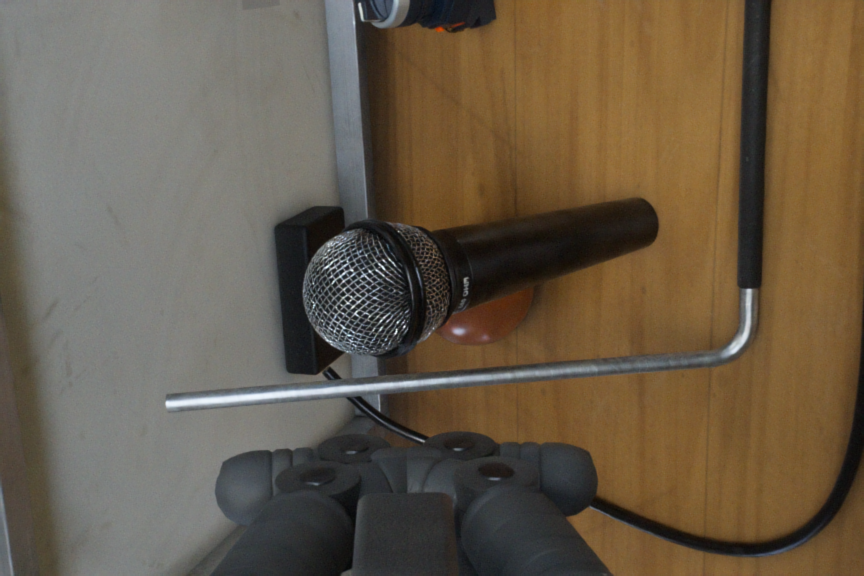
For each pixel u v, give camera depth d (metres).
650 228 0.560
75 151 0.484
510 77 0.619
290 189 0.658
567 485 0.269
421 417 0.738
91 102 0.492
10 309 0.452
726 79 0.520
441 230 0.500
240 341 0.614
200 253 0.574
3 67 0.444
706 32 0.523
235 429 0.613
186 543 0.575
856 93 0.477
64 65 0.476
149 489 0.543
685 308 0.562
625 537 0.624
